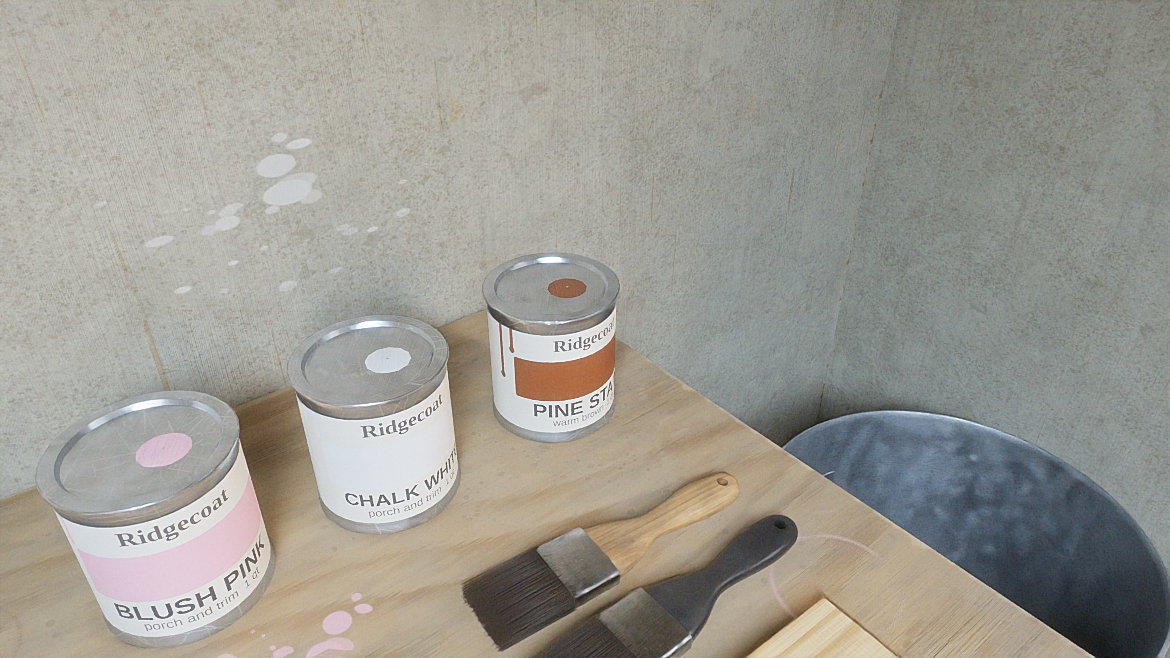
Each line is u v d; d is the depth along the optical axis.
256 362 0.732
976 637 0.538
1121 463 1.093
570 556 0.571
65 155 0.572
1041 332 1.116
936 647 0.532
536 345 0.643
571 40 0.798
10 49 0.529
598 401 0.693
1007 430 1.207
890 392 1.349
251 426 0.711
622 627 0.523
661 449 0.687
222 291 0.684
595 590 0.555
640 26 0.845
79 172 0.582
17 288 0.589
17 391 0.618
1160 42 0.902
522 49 0.767
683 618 0.531
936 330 1.241
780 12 0.969
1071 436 1.134
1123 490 1.104
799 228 1.191
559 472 0.664
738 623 0.546
